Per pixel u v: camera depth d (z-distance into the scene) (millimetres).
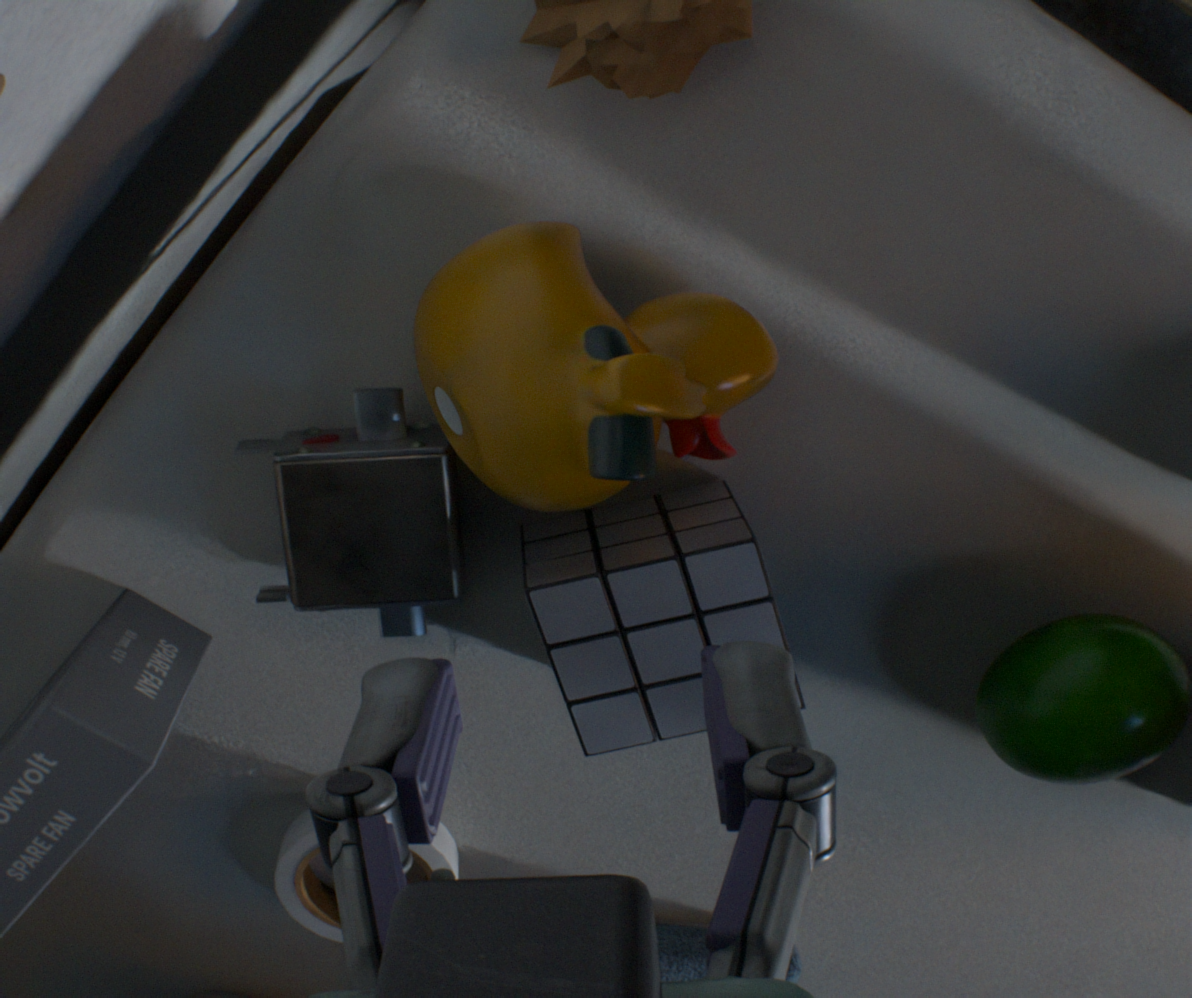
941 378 432
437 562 412
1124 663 416
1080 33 1108
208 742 460
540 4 375
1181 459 446
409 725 222
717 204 411
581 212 410
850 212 414
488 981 126
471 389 368
